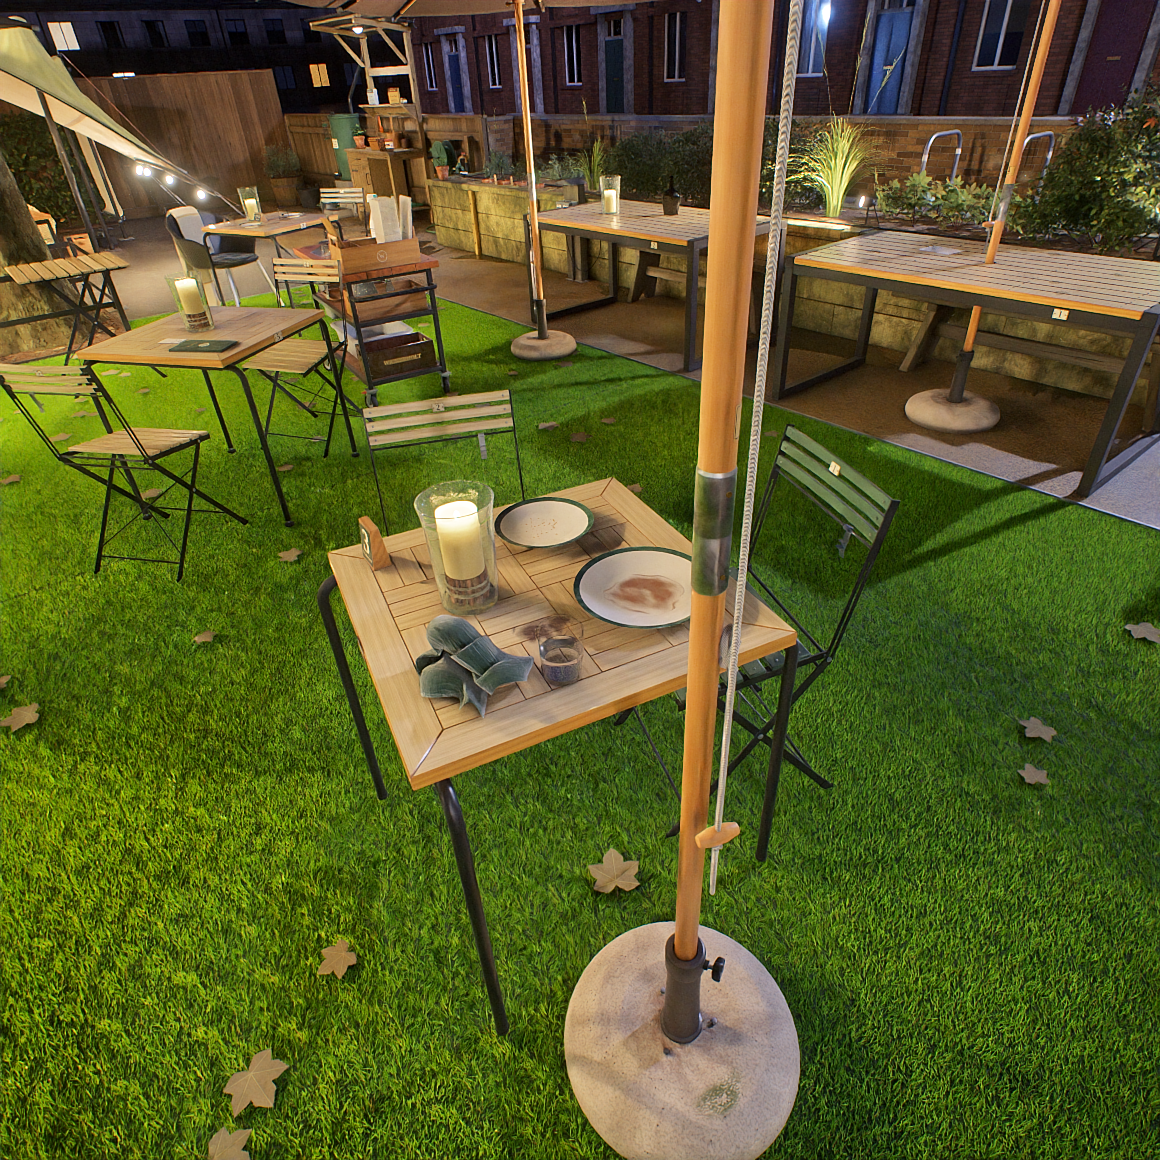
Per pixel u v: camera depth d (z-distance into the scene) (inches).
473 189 293.92
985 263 133.24
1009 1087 53.49
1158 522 114.02
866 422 150.05
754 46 20.64
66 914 68.54
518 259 291.05
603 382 176.83
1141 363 108.42
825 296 194.52
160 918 67.78
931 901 65.31
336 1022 59.28
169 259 333.67
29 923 67.86
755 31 20.45
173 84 431.46
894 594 102.67
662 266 234.19
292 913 67.55
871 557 58.90
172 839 74.78
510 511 65.69
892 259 139.08
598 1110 51.06
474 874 46.19
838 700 86.31
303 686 92.97
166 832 75.77
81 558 120.91
